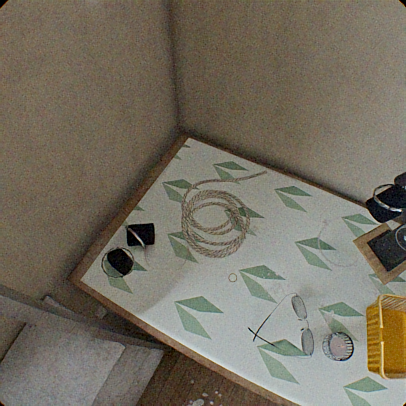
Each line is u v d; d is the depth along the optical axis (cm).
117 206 67.5
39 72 32.3
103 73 43.6
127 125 57.0
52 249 50.1
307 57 46.6
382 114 47.5
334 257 58.9
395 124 47.5
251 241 60.9
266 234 62.0
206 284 55.2
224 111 67.8
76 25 34.0
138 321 50.8
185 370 111.2
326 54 44.4
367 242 59.9
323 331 50.0
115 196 64.6
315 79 49.3
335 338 47.3
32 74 31.4
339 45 41.9
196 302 53.1
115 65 45.4
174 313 51.8
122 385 68.0
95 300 77.3
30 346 47.7
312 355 47.5
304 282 55.7
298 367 46.4
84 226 57.5
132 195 67.5
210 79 61.8
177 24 53.7
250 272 56.8
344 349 46.1
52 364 47.6
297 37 44.5
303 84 51.5
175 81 67.5
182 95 70.4
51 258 50.8
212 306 52.7
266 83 55.6
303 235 62.0
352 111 50.5
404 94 42.2
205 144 78.3
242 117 66.5
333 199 68.0
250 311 52.3
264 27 46.0
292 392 44.0
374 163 57.3
